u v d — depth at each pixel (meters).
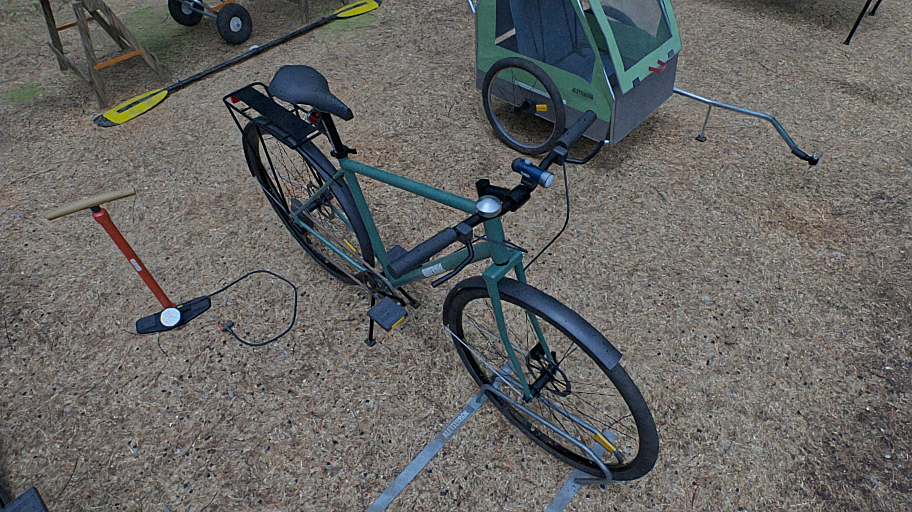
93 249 2.355
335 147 1.480
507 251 1.218
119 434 1.771
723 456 1.662
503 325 1.307
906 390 1.793
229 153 2.803
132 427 1.785
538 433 1.684
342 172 1.523
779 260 2.193
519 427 1.716
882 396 1.781
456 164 2.683
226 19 3.455
